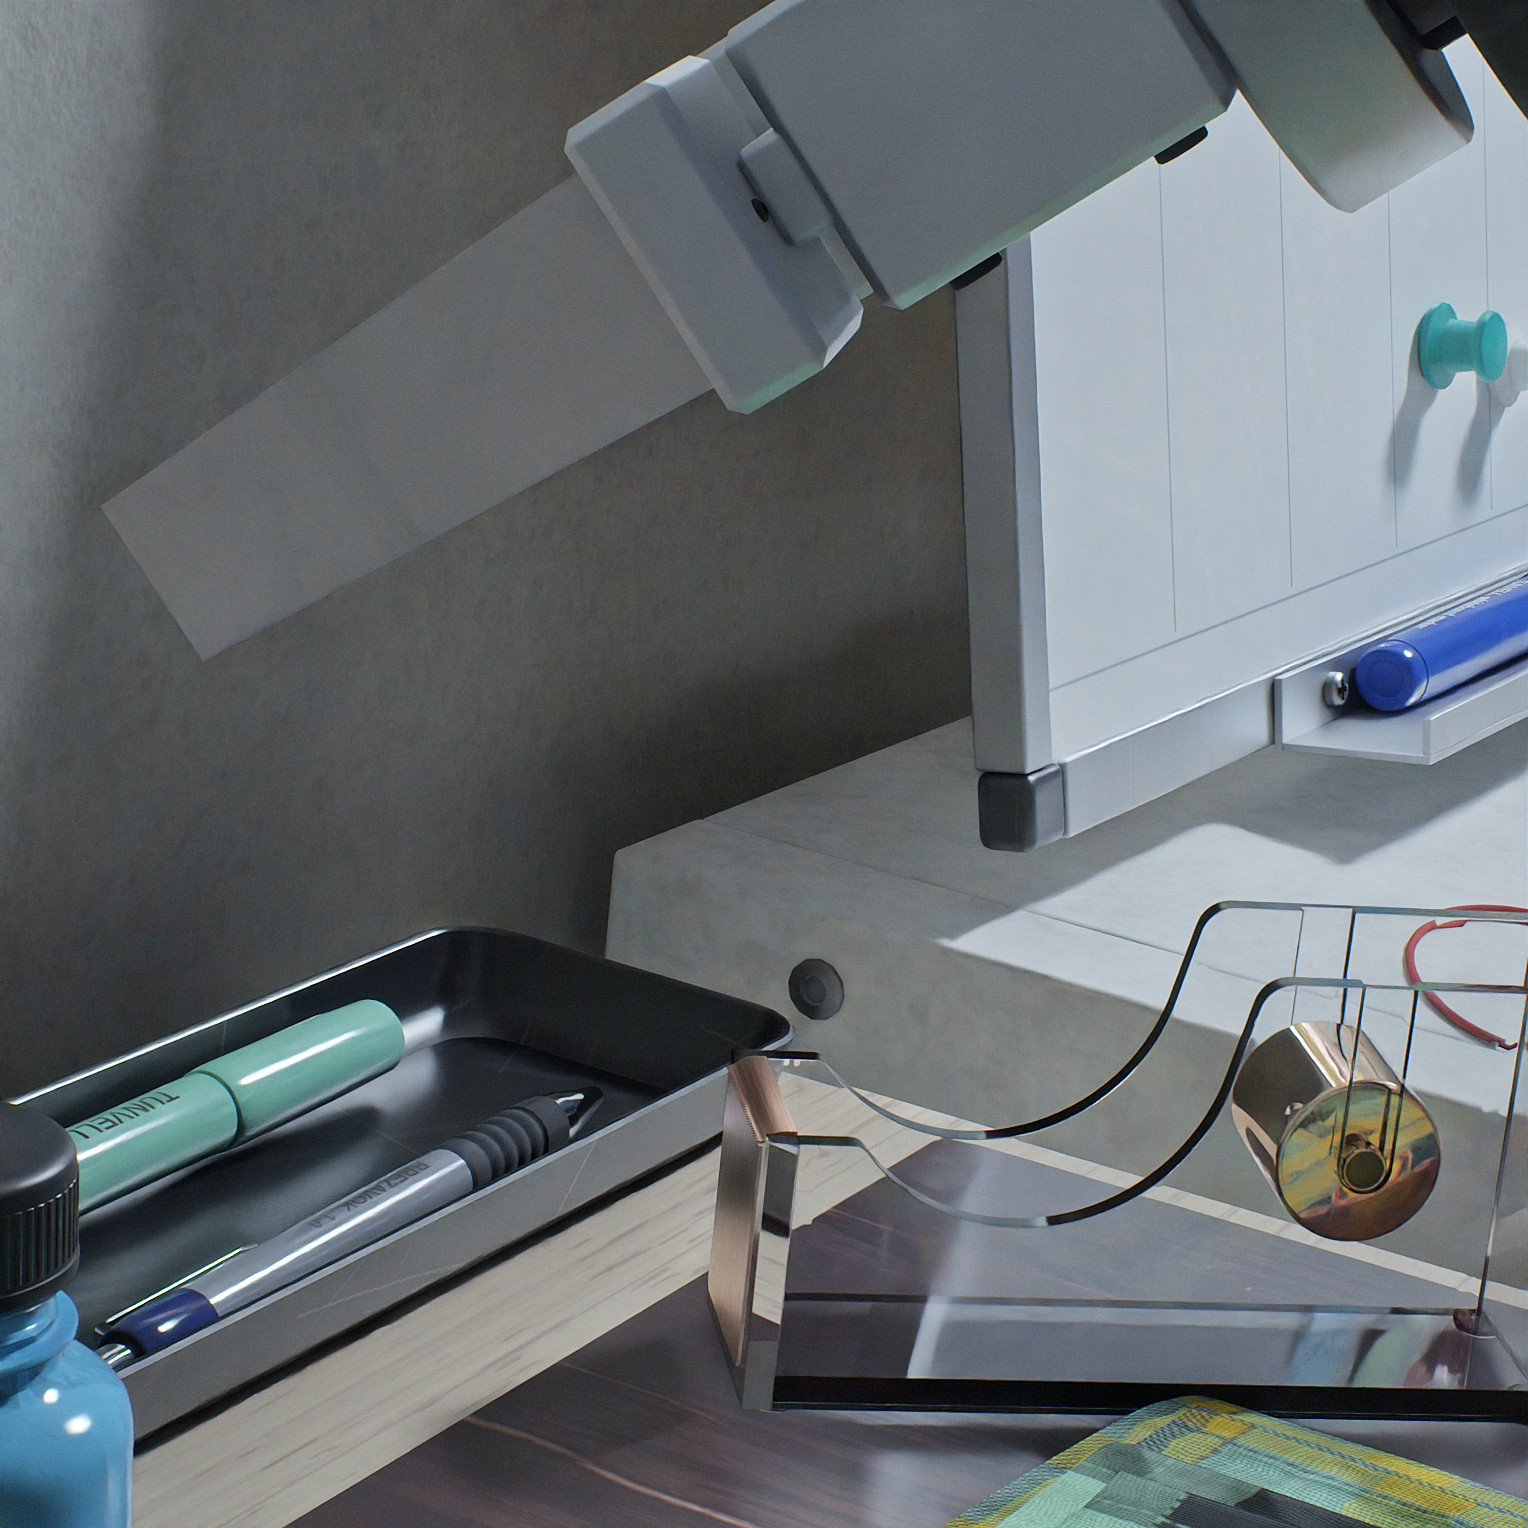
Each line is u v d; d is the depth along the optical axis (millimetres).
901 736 1025
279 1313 590
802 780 896
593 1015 734
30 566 711
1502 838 906
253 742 781
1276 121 421
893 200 420
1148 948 810
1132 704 846
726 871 829
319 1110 696
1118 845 873
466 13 788
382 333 434
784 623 957
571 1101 684
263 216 746
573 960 736
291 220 754
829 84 418
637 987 730
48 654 721
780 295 415
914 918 813
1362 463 936
